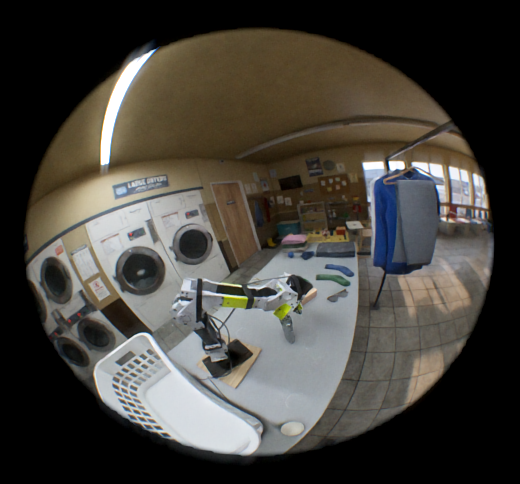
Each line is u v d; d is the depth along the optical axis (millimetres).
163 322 1600
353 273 769
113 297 1062
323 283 799
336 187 3328
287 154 3313
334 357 340
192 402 193
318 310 610
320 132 1869
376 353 636
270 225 4233
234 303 320
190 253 2884
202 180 2285
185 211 2058
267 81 552
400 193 404
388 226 593
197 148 1749
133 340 292
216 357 360
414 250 444
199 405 185
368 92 430
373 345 733
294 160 3584
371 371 489
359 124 1232
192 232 2896
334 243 1175
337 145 2667
